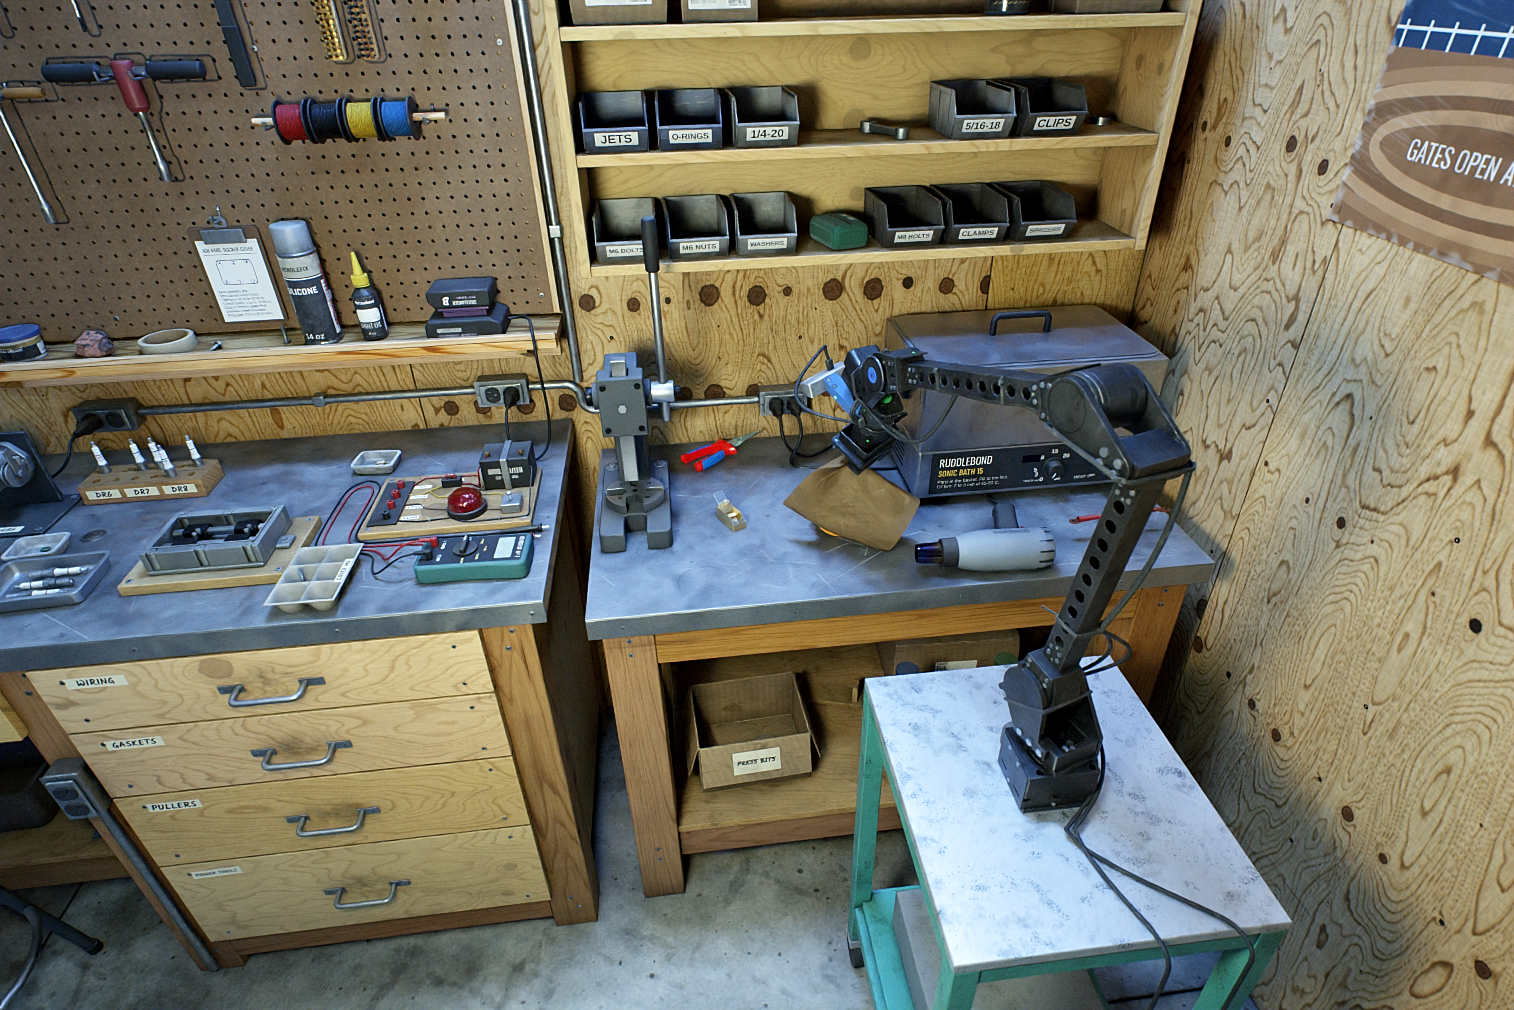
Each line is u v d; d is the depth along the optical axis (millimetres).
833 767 1830
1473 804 1103
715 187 1561
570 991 1643
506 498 1452
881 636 1470
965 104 1524
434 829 1509
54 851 1762
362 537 1401
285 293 1557
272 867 1510
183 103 1373
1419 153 1102
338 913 1606
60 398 1635
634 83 1450
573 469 1863
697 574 1441
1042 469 1595
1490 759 1074
